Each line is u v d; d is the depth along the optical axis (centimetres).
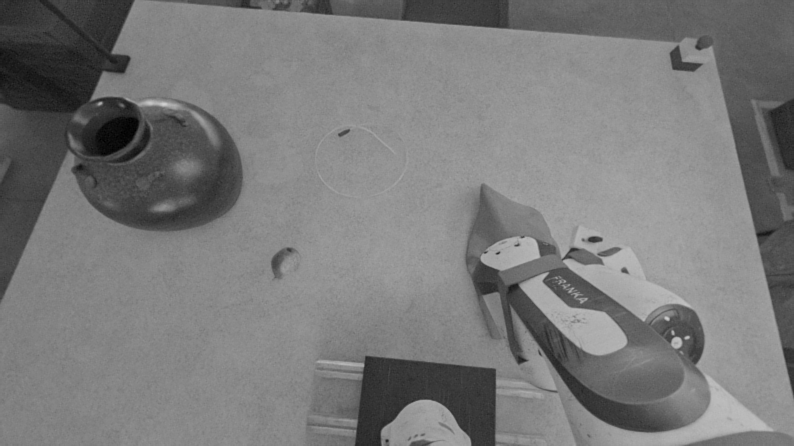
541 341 19.7
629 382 14.5
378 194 77.3
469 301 70.7
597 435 14.7
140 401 64.6
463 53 90.3
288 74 87.8
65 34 132.9
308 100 85.4
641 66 89.4
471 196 77.8
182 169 54.9
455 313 69.9
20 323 68.7
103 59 149.7
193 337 68.1
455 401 61.7
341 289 71.2
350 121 83.7
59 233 74.5
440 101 85.6
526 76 88.2
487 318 67.3
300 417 64.0
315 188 78.2
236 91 86.1
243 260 73.0
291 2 147.1
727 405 13.3
